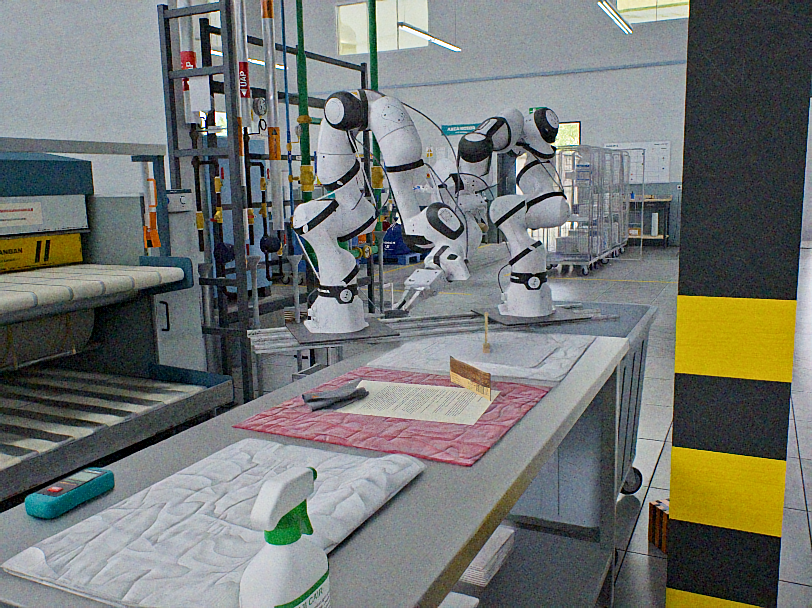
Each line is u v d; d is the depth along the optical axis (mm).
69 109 4288
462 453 1249
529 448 1272
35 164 3318
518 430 1364
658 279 9406
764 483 1366
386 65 15662
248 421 1445
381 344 2113
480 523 1000
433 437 1333
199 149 3776
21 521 1038
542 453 1278
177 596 816
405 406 1520
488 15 14542
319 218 2087
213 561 897
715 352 1367
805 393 4417
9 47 4423
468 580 2022
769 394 1338
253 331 2248
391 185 2005
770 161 1278
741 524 1396
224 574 841
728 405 1372
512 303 2366
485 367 1821
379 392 1626
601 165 10308
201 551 923
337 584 856
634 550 2614
